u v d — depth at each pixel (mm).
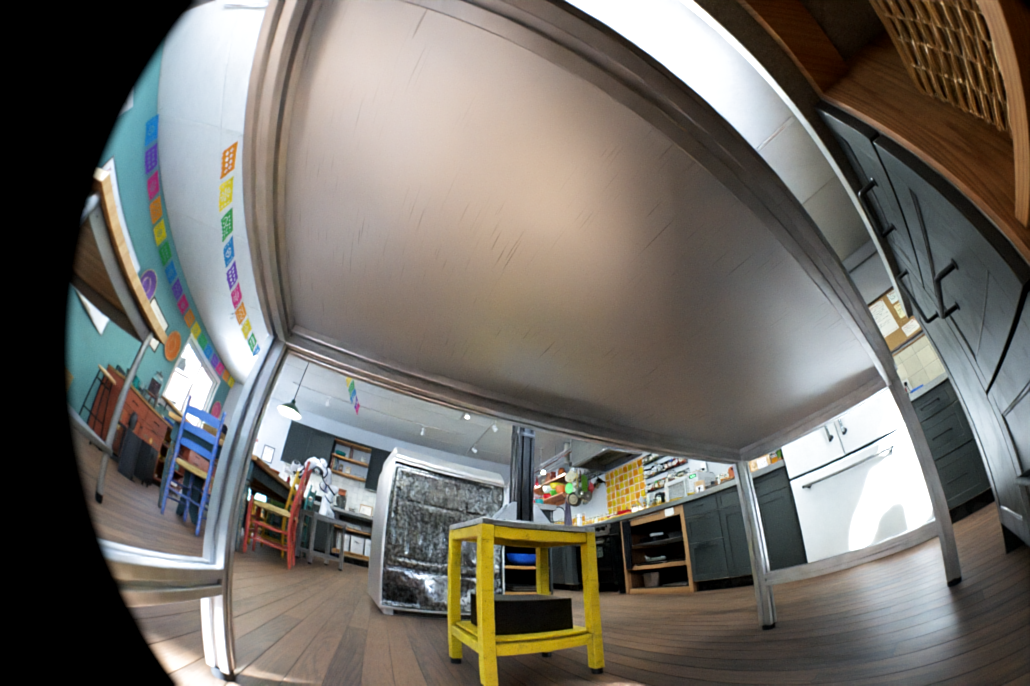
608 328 590
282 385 3949
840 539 1586
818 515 1785
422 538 1447
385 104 243
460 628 688
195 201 1224
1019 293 135
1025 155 66
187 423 932
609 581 3400
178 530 512
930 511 1163
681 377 744
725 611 1335
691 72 1545
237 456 304
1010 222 125
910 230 382
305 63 161
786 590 1462
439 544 1497
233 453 305
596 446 4493
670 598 2261
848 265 2781
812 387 858
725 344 654
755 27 287
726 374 750
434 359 624
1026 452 200
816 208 2363
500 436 5667
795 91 363
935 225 274
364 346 569
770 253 467
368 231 372
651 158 345
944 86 121
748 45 313
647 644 948
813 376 804
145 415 974
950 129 171
